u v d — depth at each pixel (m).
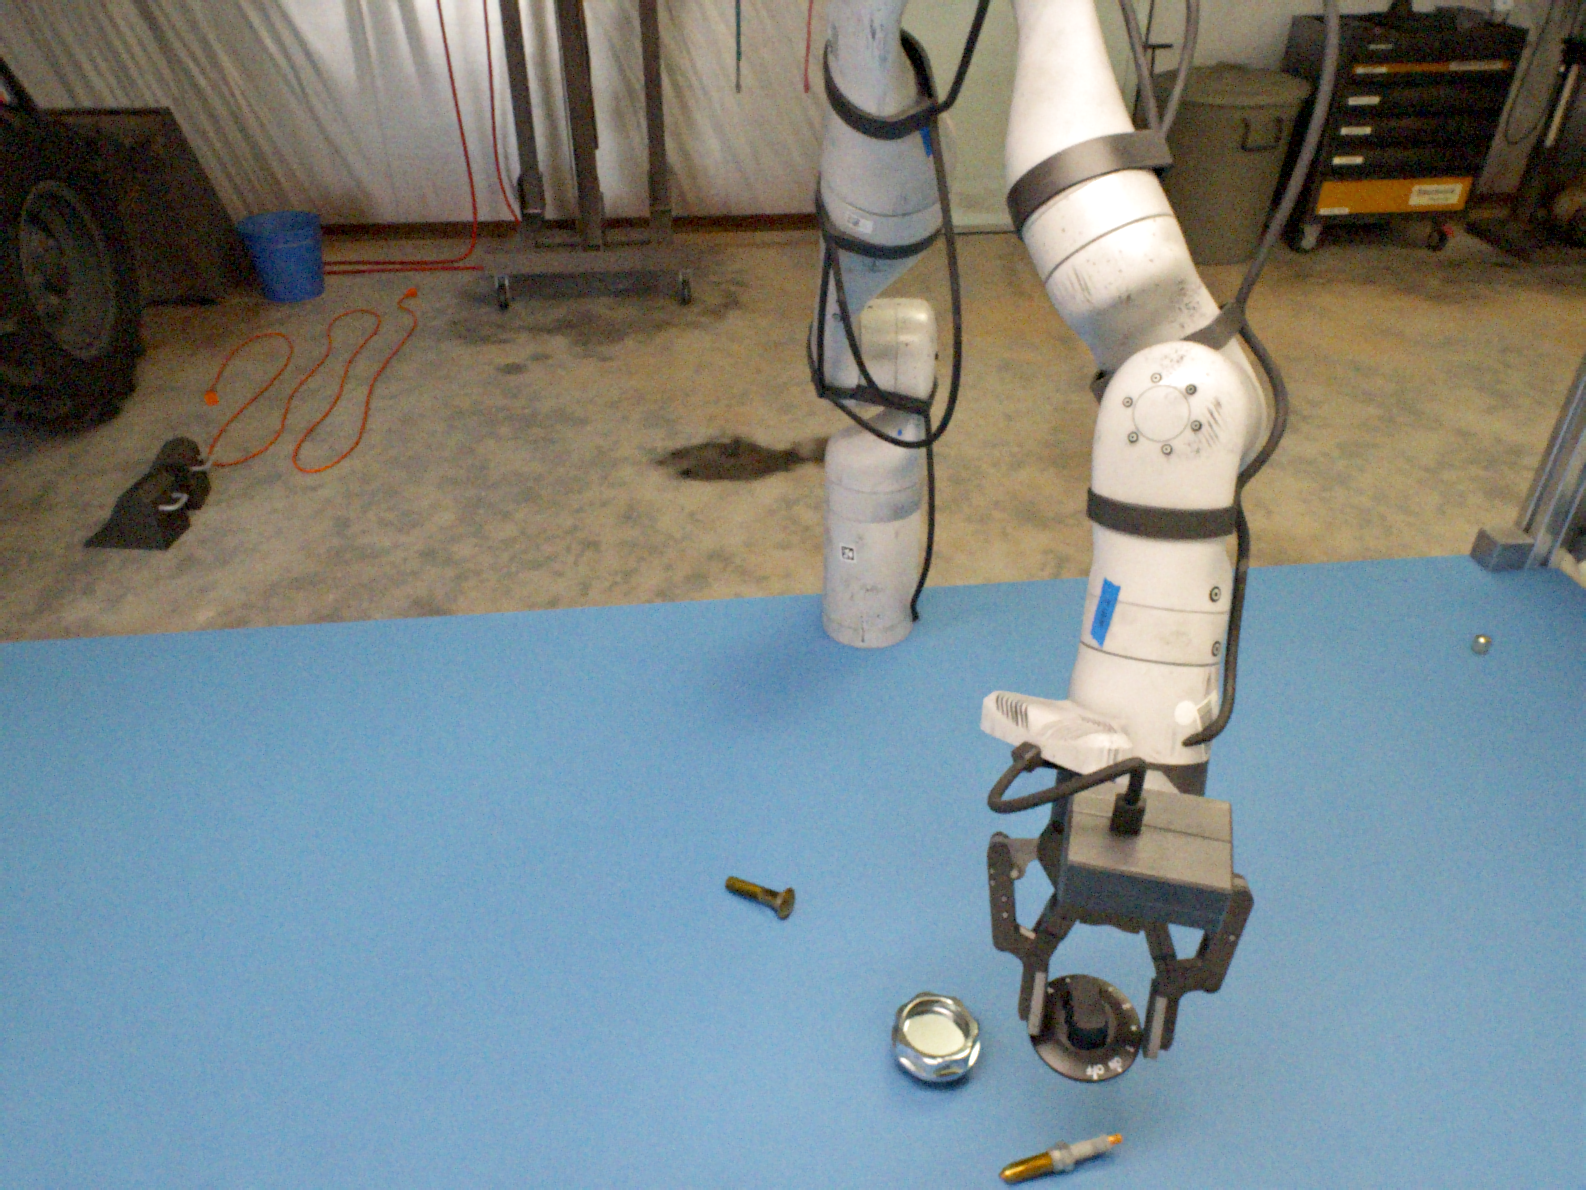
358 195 4.705
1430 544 2.757
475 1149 0.701
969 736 1.018
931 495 0.997
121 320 3.343
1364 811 0.942
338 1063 0.750
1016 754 0.561
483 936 0.835
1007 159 0.595
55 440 3.207
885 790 0.961
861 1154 0.699
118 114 3.739
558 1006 0.785
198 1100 0.729
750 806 0.945
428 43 4.416
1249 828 0.926
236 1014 0.781
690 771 0.980
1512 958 0.821
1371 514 2.877
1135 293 0.563
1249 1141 0.707
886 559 1.071
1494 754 1.000
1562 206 4.522
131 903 0.861
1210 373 0.530
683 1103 0.726
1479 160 4.421
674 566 2.672
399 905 0.859
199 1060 0.752
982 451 3.165
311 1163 0.695
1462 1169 0.694
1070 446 3.191
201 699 1.060
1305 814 0.939
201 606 2.532
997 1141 0.706
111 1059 0.753
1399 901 0.864
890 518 1.047
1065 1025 0.640
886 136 0.713
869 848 0.906
